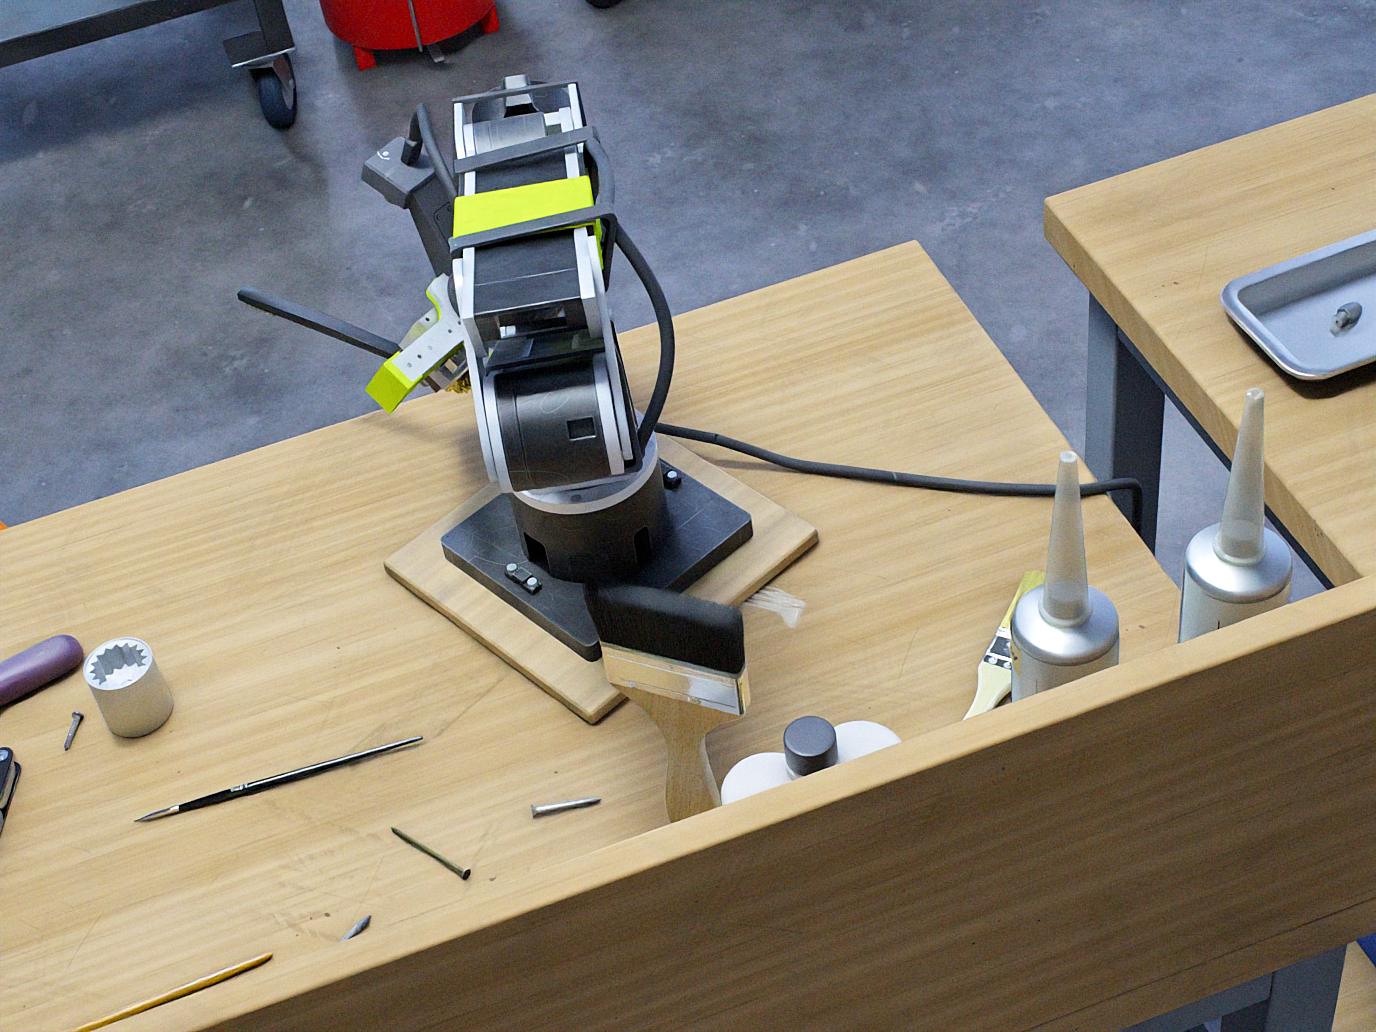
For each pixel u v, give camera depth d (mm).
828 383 1450
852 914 964
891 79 3273
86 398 2966
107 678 1302
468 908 887
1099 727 933
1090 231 1530
